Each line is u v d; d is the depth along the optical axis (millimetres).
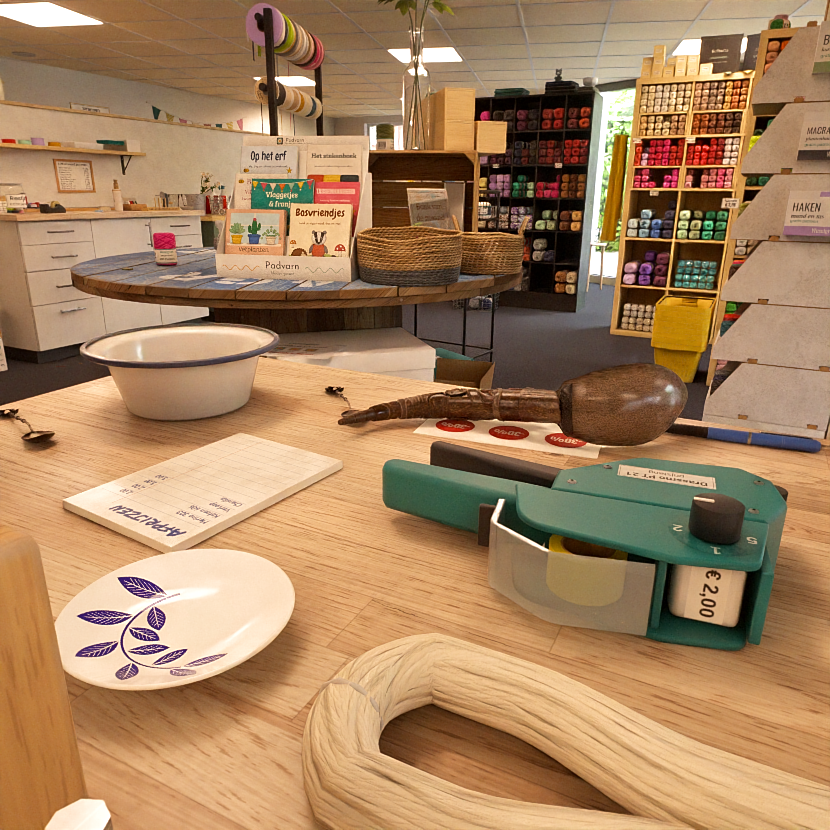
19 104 4254
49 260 4012
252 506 406
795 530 395
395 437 539
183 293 1994
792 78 2251
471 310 6161
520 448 518
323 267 2180
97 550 366
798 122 2280
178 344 661
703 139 4734
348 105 9711
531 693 229
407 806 186
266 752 235
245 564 326
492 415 550
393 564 355
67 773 147
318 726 214
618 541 293
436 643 251
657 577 290
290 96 2500
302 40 2530
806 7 4449
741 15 4662
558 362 4296
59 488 441
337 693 226
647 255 5070
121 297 2108
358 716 218
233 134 5986
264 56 6249
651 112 4644
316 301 1989
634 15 4691
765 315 2491
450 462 430
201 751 235
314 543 375
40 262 3964
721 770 195
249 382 602
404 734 243
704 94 4465
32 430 531
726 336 2572
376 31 5234
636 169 4852
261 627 284
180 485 433
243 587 316
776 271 2435
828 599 328
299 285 2083
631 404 500
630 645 293
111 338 620
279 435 541
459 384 2613
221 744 238
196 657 273
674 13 4628
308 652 286
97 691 263
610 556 315
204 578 323
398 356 2162
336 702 222
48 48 5994
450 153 2567
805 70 2230
